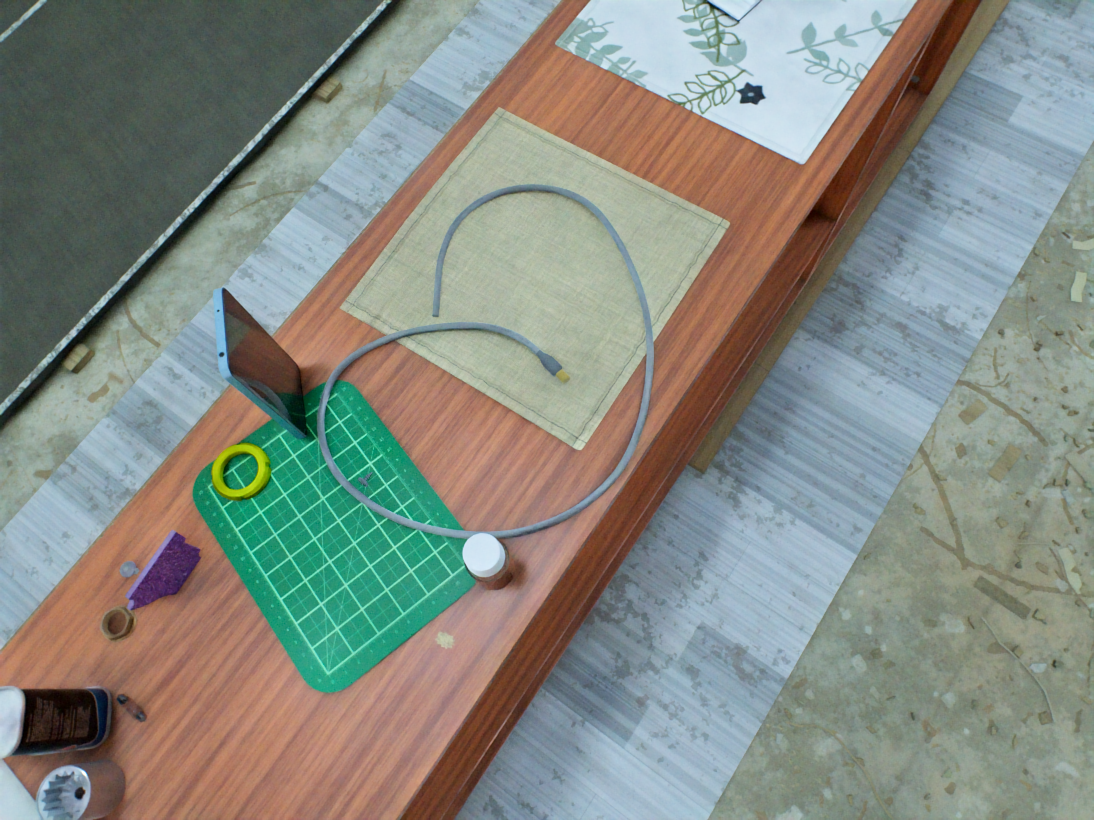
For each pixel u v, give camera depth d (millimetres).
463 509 679
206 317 1469
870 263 1411
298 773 615
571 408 704
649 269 747
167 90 1628
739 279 738
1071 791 1106
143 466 1374
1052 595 1198
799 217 756
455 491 686
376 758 615
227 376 564
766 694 1175
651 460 1086
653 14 856
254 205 1555
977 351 1343
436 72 1635
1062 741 1129
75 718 598
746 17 845
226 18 1687
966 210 1434
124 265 1485
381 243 779
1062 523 1234
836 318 1378
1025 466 1269
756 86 813
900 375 1333
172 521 694
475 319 742
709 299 733
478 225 778
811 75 813
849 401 1324
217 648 653
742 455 1305
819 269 1401
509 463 691
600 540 1053
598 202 777
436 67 1639
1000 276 1384
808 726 1156
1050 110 1496
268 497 693
